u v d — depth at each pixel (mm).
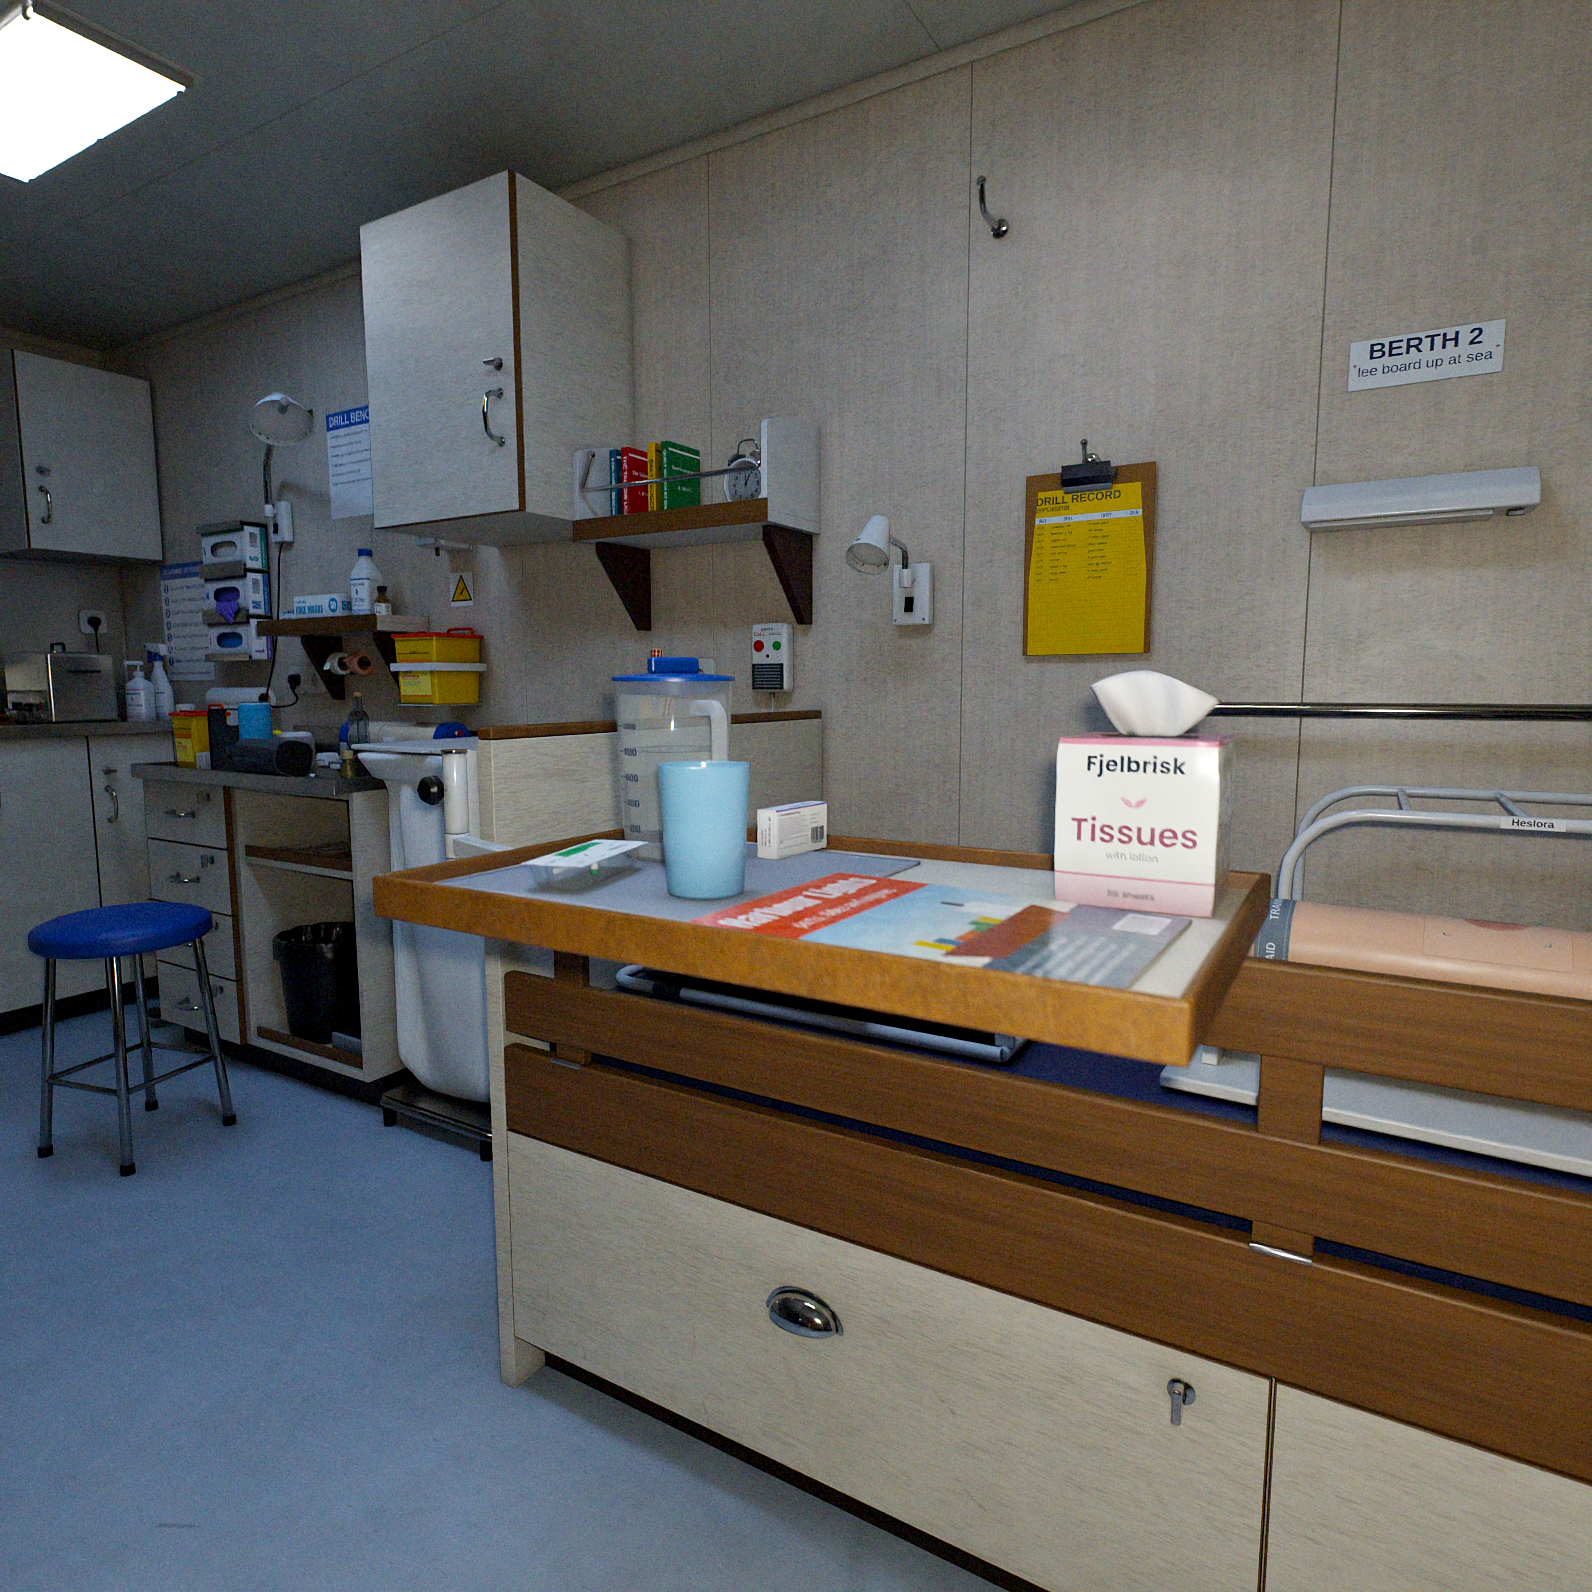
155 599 3482
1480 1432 811
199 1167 2113
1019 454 1852
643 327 2272
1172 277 1687
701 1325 1245
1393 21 1495
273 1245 1819
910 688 2014
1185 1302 926
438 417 2125
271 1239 1838
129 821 3120
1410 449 1536
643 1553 1172
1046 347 1807
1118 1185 950
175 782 2639
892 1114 1072
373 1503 1245
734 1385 1226
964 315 1881
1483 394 1482
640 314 2273
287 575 3069
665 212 2210
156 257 2731
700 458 2226
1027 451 1844
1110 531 1765
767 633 2135
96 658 3123
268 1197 1989
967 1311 1047
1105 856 727
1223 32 1612
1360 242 1543
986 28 1785
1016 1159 1003
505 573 2579
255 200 2411
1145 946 610
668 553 2298
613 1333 1328
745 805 759
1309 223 1576
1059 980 507
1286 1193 872
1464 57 1455
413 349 2145
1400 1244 829
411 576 2770
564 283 2098
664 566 2308
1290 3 1560
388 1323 1596
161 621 3476
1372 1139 998
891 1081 1069
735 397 2163
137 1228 1877
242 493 3150
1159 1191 930
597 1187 1317
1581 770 1465
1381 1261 876
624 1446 1337
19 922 2883
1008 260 1828
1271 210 1602
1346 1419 864
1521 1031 771
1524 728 1496
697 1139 1218
